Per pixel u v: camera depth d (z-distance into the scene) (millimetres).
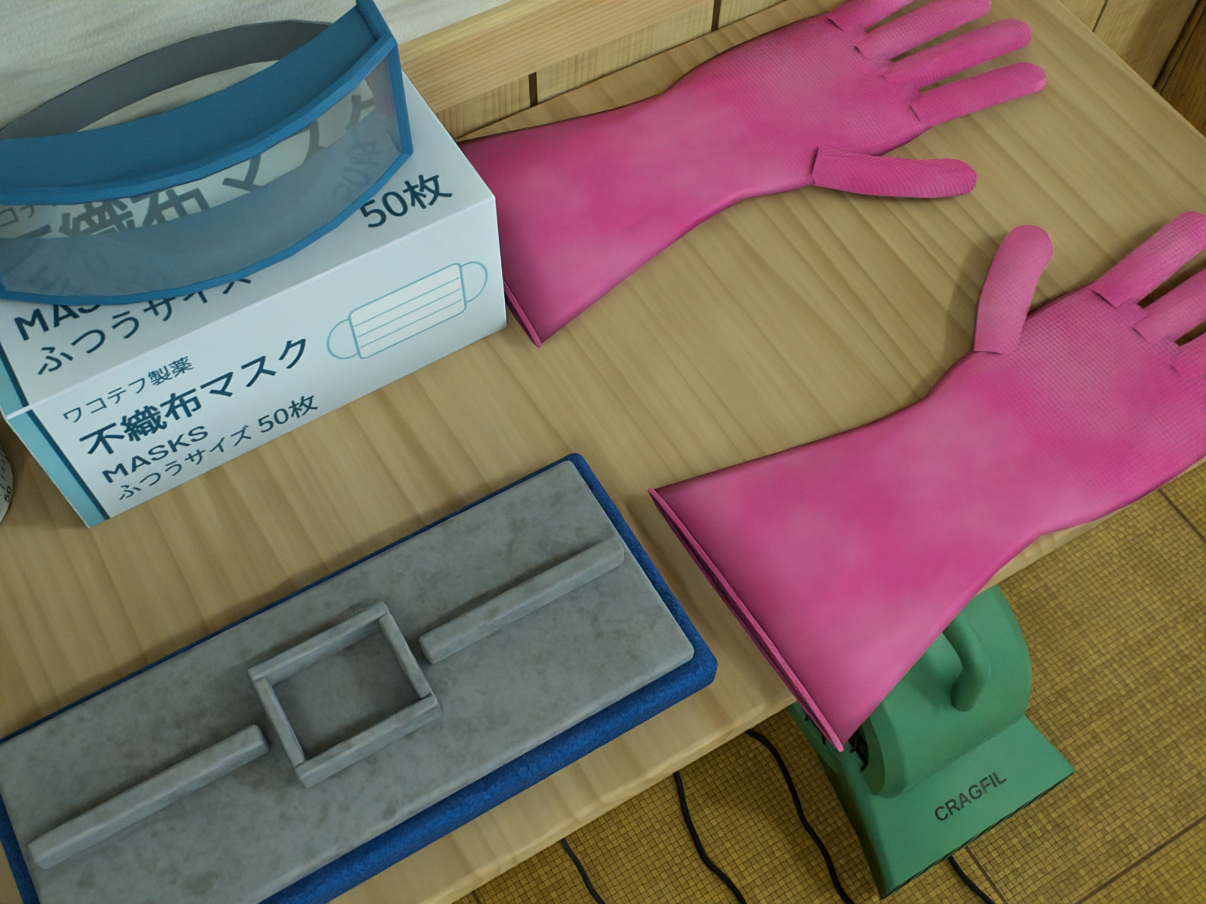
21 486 520
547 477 492
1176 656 1404
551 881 1281
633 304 567
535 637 461
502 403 542
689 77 622
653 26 628
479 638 457
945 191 592
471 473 525
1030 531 508
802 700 479
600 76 637
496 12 562
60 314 457
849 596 492
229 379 485
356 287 483
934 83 634
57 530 511
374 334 512
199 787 431
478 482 523
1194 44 925
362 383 534
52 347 451
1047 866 1294
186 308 459
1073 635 1414
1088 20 845
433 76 567
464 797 442
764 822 1312
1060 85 634
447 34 556
